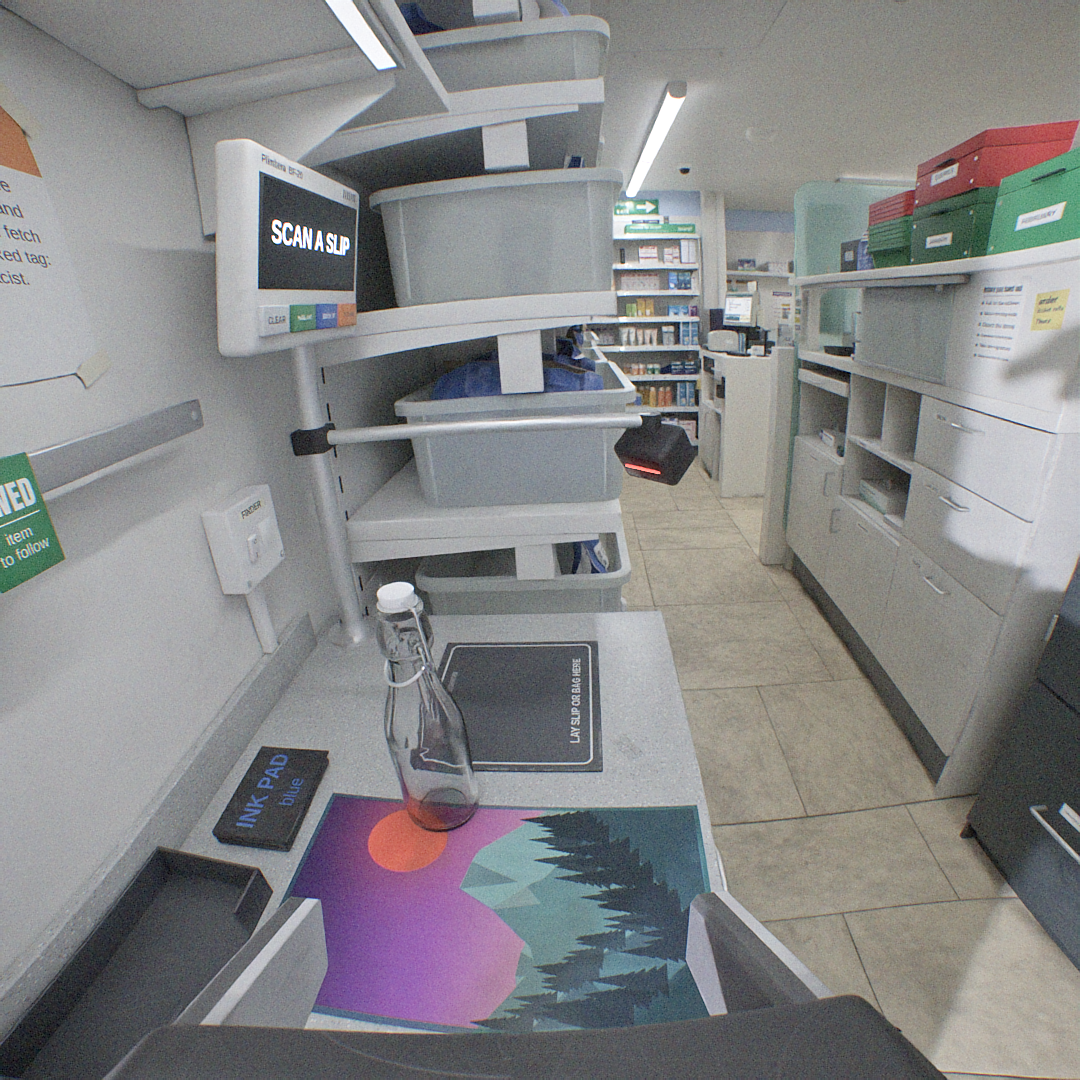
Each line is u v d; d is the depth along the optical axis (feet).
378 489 2.927
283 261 1.303
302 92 1.284
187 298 1.433
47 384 0.979
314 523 2.348
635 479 14.006
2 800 0.854
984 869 3.619
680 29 5.040
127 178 1.149
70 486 1.053
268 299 1.278
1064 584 3.370
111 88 1.094
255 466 1.878
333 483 2.051
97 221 1.075
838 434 7.242
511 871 1.233
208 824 1.353
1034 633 3.559
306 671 2.066
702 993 0.332
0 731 0.861
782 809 4.579
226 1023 0.215
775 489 8.600
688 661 6.870
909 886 3.611
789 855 4.107
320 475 1.998
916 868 3.741
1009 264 3.013
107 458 1.032
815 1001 0.186
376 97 1.286
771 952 0.278
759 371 11.187
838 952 3.252
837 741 5.261
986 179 3.249
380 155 2.075
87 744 1.058
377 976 0.976
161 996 0.911
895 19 4.900
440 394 2.464
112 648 1.169
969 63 5.774
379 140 1.763
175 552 1.438
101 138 1.072
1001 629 3.594
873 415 6.182
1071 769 2.846
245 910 1.044
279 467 2.050
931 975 3.014
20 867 0.875
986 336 3.487
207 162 1.370
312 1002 0.322
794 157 9.665
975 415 3.735
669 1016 0.873
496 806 1.430
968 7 4.782
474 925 1.096
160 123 1.241
